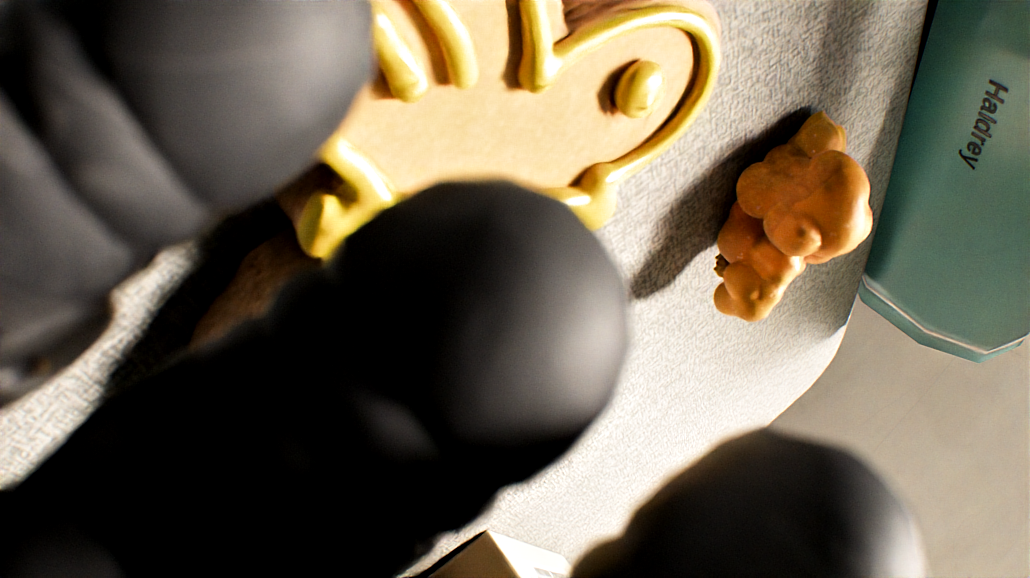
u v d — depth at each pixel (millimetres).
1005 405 357
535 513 204
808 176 131
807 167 133
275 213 84
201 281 83
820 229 130
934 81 180
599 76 84
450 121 76
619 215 126
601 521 250
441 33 66
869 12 129
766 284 139
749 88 123
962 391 369
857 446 372
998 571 316
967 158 186
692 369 198
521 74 76
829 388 392
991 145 176
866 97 153
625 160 97
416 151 76
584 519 236
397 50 64
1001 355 371
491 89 77
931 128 191
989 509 333
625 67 86
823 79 136
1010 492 333
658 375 186
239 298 84
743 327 201
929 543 335
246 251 85
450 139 78
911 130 199
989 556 321
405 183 78
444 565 189
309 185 77
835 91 142
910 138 201
